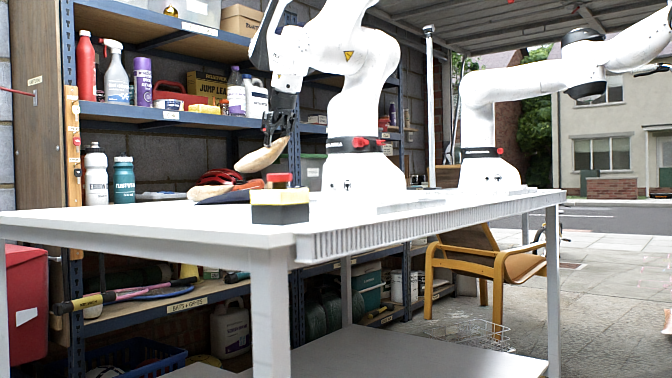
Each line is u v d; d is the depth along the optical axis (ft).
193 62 8.385
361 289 10.512
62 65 5.294
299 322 8.235
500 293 9.613
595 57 4.840
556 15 12.112
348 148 3.458
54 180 5.365
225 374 4.943
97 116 6.618
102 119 6.948
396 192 3.325
